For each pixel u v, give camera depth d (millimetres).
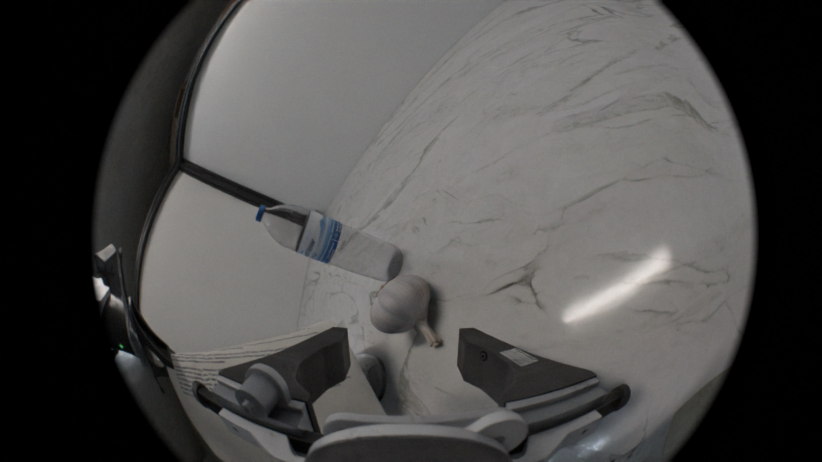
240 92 516
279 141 690
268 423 53
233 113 567
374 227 440
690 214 74
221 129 598
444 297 233
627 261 111
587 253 136
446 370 195
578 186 155
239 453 75
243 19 284
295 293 811
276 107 594
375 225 439
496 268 196
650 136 106
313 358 104
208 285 598
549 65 211
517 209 198
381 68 550
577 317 127
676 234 83
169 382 906
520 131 223
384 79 576
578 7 171
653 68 85
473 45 401
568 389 71
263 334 663
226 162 711
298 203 916
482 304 194
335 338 125
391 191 435
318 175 818
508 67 275
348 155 765
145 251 390
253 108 576
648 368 73
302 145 716
